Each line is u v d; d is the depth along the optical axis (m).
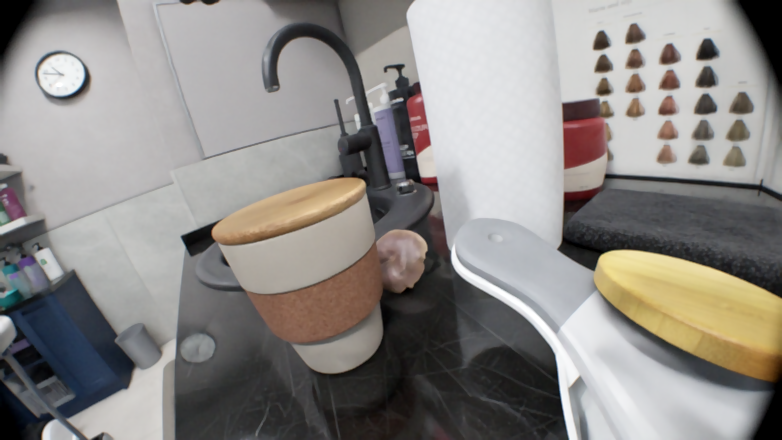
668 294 0.073
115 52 1.259
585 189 0.305
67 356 1.081
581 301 0.101
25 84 0.977
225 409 0.147
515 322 0.166
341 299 0.132
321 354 0.149
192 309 0.282
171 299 1.725
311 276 0.120
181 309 0.287
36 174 1.105
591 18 0.301
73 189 1.256
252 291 0.125
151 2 0.447
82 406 1.156
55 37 1.021
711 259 0.131
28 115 1.022
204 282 0.339
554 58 0.171
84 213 1.316
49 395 1.116
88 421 1.083
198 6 0.504
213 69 0.561
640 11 0.252
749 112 0.203
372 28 0.664
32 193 1.104
